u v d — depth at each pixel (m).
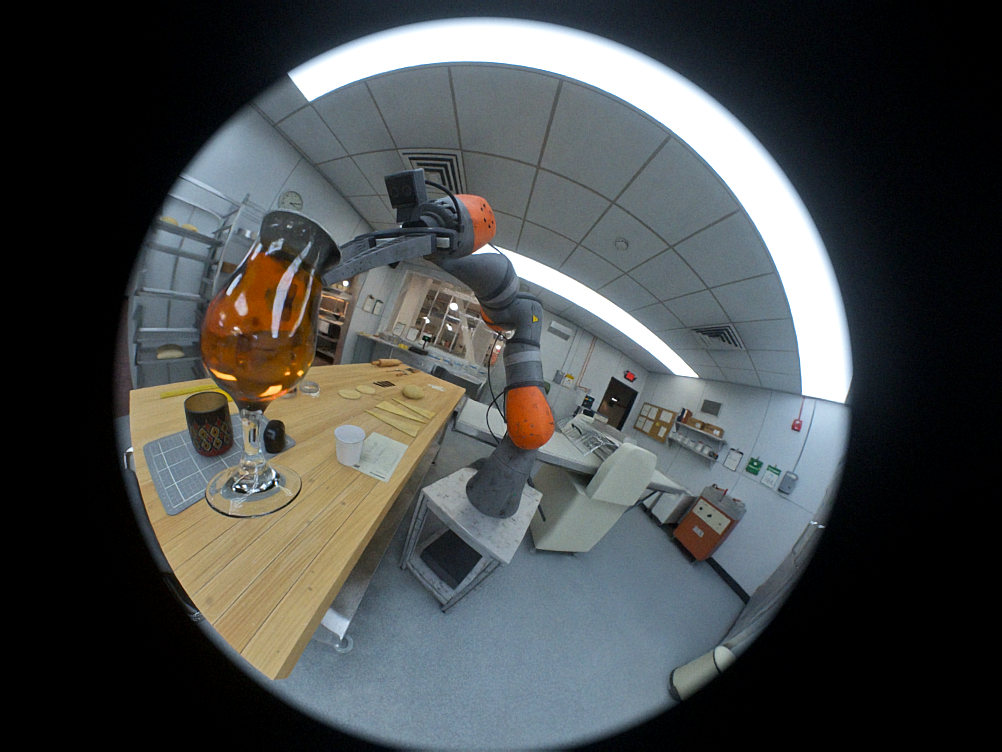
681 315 1.241
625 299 1.685
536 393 0.504
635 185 0.471
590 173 0.555
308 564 0.113
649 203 0.522
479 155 0.669
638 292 1.424
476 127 0.445
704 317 0.995
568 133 0.355
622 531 1.425
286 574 0.082
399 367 1.470
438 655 0.279
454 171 0.848
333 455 0.327
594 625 0.450
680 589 0.526
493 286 0.394
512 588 0.722
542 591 0.718
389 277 3.020
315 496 0.214
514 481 0.546
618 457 0.821
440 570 0.608
